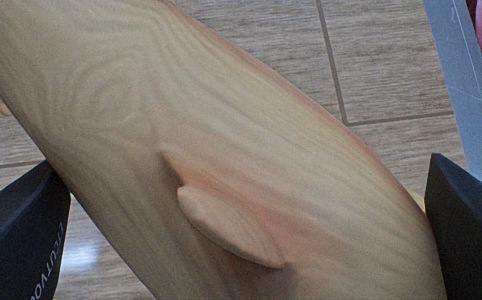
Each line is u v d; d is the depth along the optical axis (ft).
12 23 0.331
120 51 0.346
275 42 1.428
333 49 1.433
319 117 0.384
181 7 1.438
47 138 0.363
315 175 0.354
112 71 0.344
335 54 1.430
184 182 0.314
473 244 0.342
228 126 0.350
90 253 1.263
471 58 1.458
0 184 1.290
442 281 0.381
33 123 0.362
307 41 1.434
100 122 0.347
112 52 0.344
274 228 0.342
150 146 0.345
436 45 1.461
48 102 0.348
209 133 0.347
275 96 0.373
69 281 1.244
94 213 0.378
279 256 0.332
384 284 0.356
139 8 0.361
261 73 0.383
